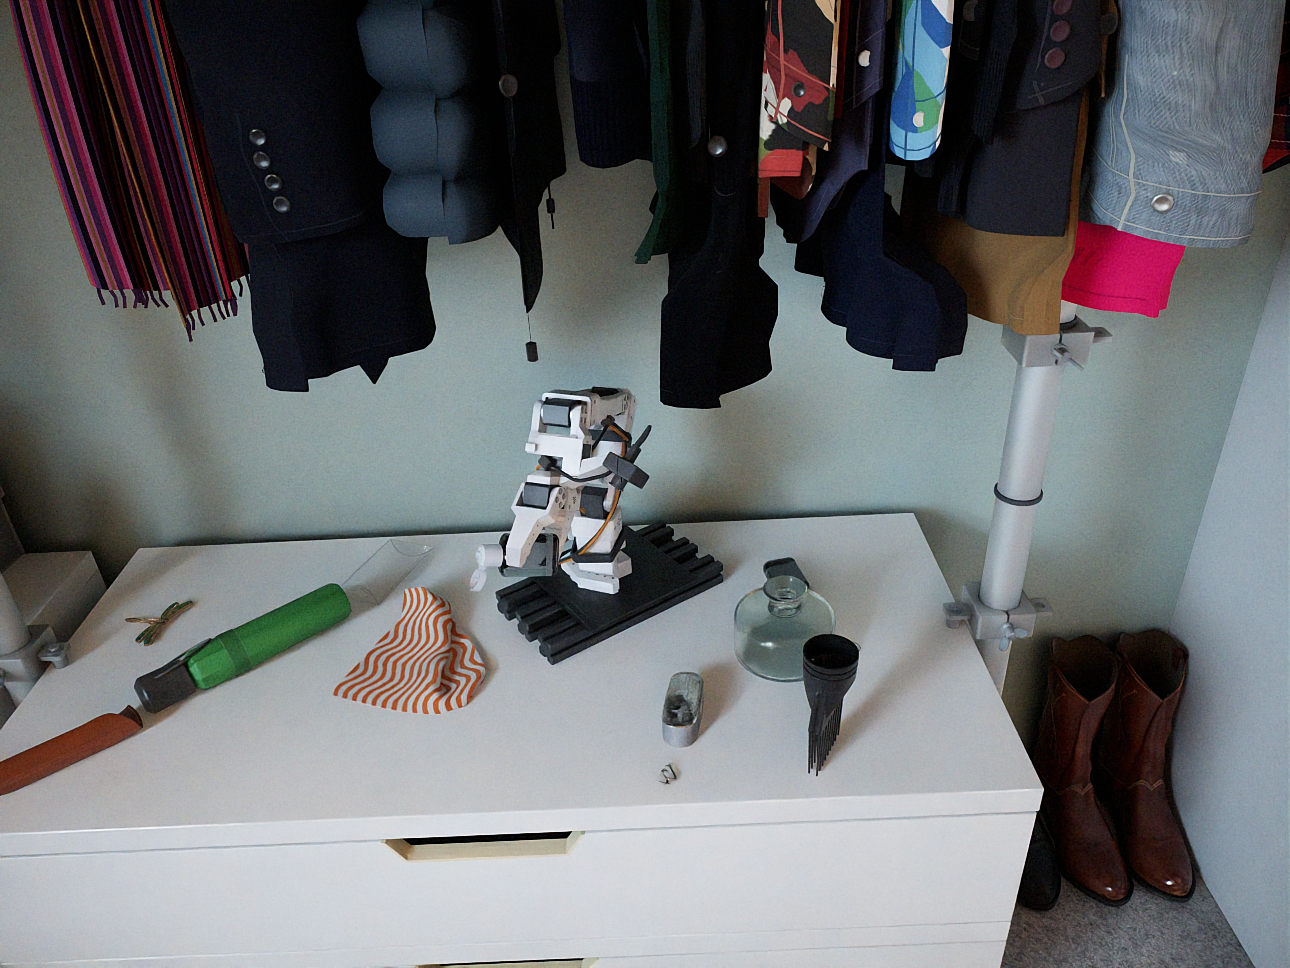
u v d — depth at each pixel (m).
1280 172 1.181
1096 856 1.473
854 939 1.054
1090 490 1.411
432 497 1.399
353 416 1.331
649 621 1.183
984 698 1.045
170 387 1.304
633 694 1.074
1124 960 1.378
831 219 0.839
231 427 1.336
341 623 1.206
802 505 1.416
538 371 1.301
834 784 0.952
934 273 0.770
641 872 0.991
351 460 1.366
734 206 0.721
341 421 1.334
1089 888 1.457
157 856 0.967
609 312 1.260
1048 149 0.704
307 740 1.036
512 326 1.267
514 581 1.266
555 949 1.054
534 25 0.789
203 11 0.640
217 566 1.327
